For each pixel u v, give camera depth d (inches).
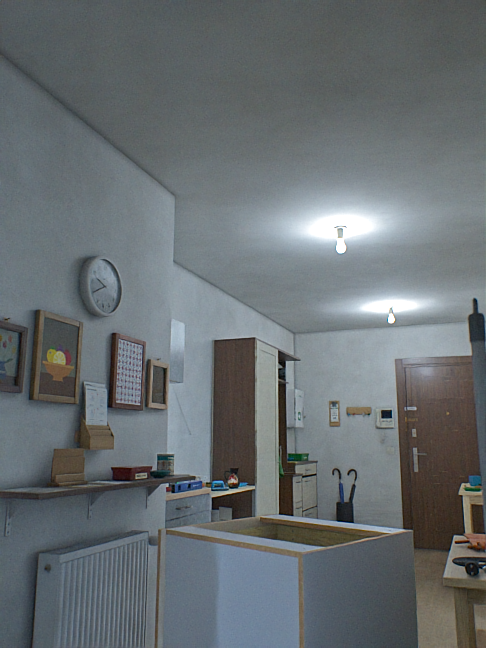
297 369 289.10
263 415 195.55
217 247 164.32
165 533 75.76
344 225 147.04
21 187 84.65
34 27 77.24
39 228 87.64
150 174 119.61
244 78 87.82
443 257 171.88
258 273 189.41
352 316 253.08
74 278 94.63
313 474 270.63
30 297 84.77
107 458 99.52
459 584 62.25
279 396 243.97
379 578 69.09
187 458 176.96
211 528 81.64
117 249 107.02
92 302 96.10
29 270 84.98
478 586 61.53
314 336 289.04
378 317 254.76
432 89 90.24
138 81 88.71
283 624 60.78
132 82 88.97
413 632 72.98
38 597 79.43
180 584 72.43
